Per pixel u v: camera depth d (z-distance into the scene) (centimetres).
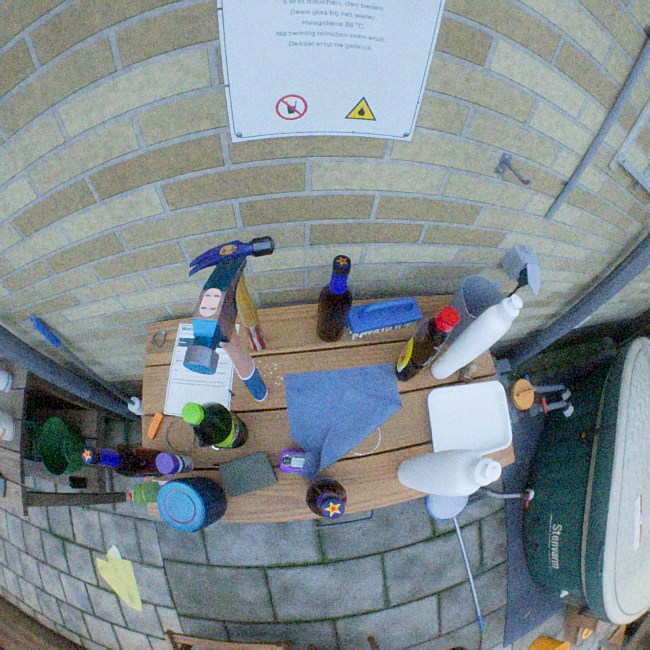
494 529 113.6
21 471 45.3
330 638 85.2
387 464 50.1
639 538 37.5
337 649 81.0
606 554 41.2
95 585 79.1
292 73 20.6
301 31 15.4
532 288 51.3
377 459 50.5
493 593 92.6
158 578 93.2
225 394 54.3
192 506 33.7
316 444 51.2
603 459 67.1
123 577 87.4
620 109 12.5
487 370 59.2
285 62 19.1
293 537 114.3
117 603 76.9
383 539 114.8
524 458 130.9
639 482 51.2
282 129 27.9
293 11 12.9
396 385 56.8
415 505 122.9
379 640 83.8
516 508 117.2
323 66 20.0
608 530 46.5
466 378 55.8
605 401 82.5
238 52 16.8
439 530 116.0
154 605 83.4
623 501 49.4
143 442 48.5
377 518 120.0
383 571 106.5
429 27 14.1
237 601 93.9
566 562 63.4
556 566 69.3
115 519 105.0
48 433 88.8
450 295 67.4
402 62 19.3
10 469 43.6
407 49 17.4
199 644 61.8
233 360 33.1
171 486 34.4
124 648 57.8
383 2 11.7
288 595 98.5
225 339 26.7
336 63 19.7
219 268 26.9
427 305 65.6
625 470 55.5
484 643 72.7
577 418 102.9
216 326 23.3
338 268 40.6
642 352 82.0
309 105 25.0
